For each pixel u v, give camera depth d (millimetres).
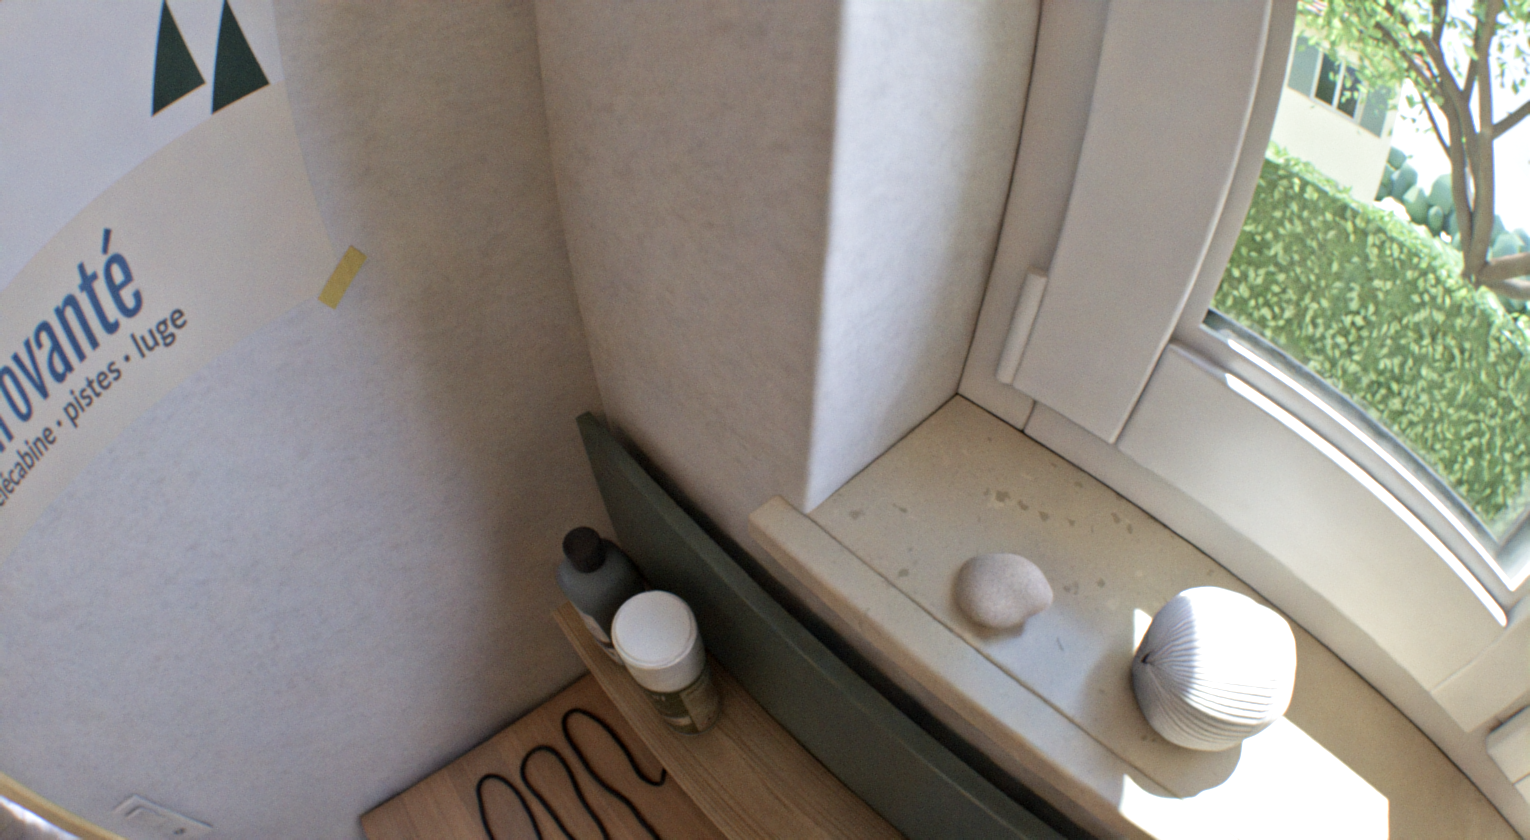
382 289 259
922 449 299
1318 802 107
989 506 267
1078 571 233
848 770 338
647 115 200
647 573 504
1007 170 229
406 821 419
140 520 149
